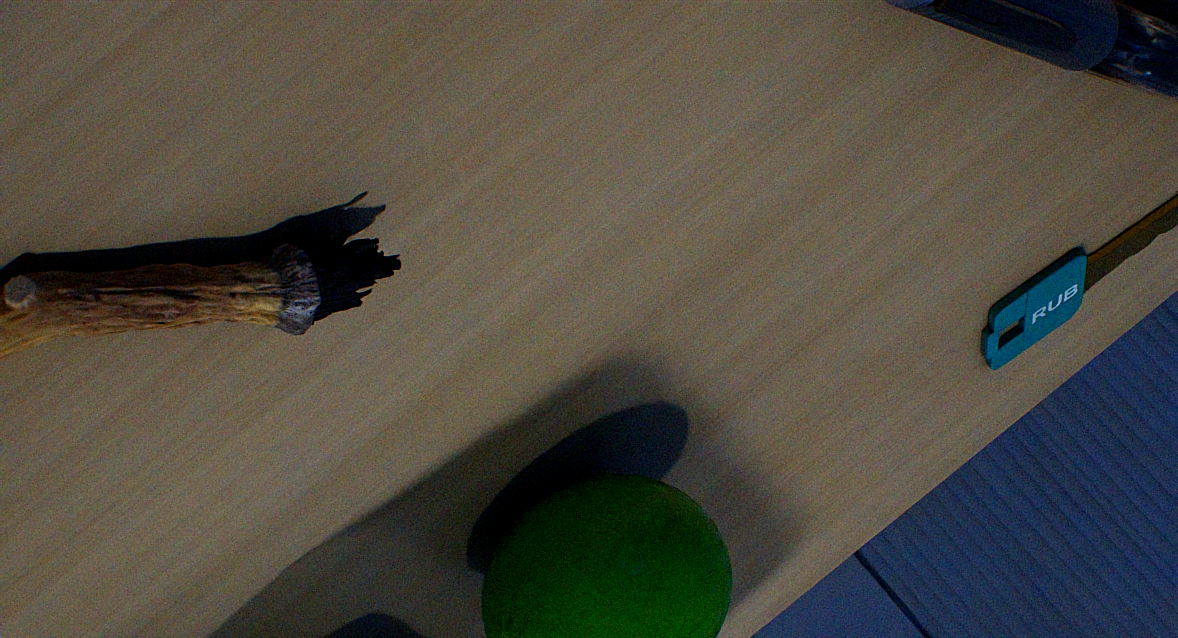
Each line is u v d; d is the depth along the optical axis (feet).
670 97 1.083
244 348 1.020
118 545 1.071
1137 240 1.536
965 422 1.601
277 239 0.978
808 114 1.171
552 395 1.219
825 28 1.122
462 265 1.078
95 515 1.042
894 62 1.186
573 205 1.099
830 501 1.555
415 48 0.943
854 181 1.252
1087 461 2.135
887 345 1.430
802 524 1.554
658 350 1.254
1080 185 1.434
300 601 1.213
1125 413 2.143
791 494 1.506
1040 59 1.205
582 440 1.276
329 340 1.056
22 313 0.881
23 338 0.883
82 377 0.965
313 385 1.074
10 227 0.872
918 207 1.321
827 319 1.353
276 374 1.049
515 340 1.156
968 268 1.422
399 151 0.986
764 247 1.244
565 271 1.137
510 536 1.259
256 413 1.062
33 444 0.977
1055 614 2.090
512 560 1.243
